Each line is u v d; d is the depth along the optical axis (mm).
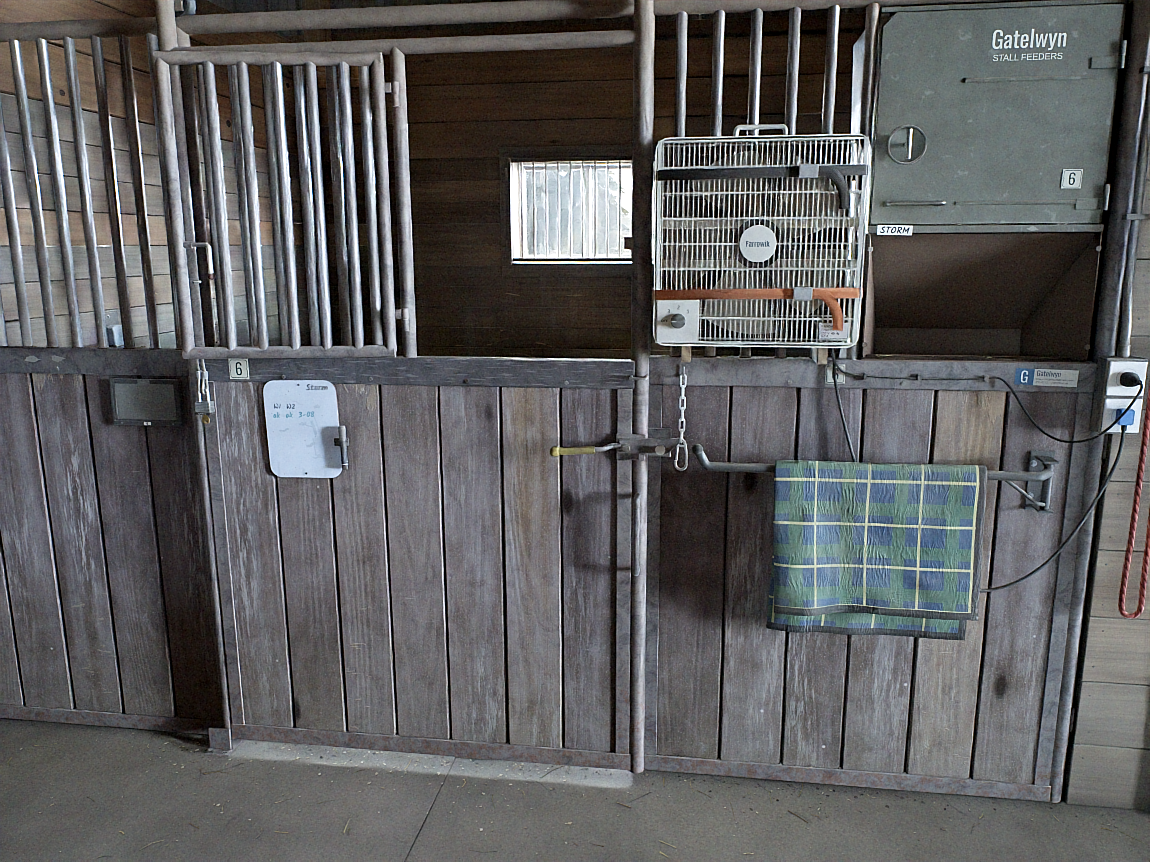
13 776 2586
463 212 5884
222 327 2454
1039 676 2380
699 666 2516
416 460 2447
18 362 2623
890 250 2286
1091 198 2121
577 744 2554
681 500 2425
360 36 5922
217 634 2644
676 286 2194
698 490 2412
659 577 2479
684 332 2211
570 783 2542
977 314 2426
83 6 3663
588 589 2451
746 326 2247
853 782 2514
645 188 2207
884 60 2125
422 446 2436
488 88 5699
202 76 2320
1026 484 2283
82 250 3694
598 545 2421
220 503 2554
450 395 2396
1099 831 2326
